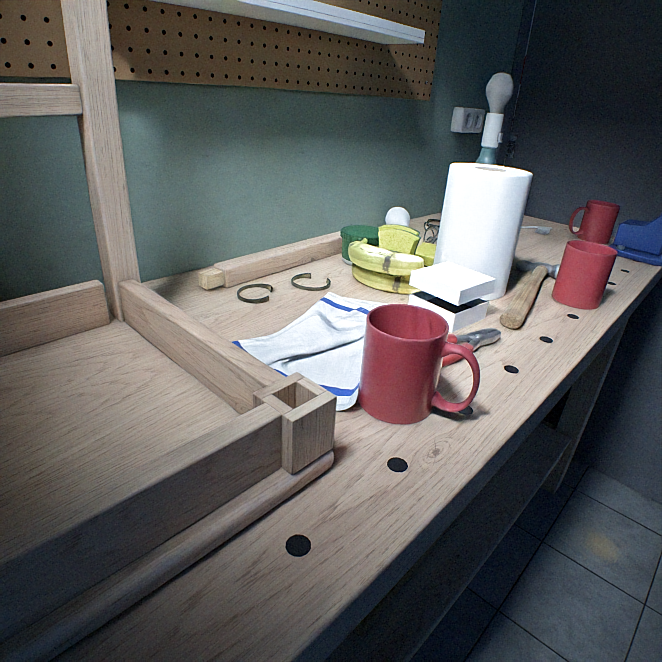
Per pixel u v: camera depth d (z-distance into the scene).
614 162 1.291
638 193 1.270
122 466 0.349
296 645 0.260
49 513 0.241
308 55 0.783
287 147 0.854
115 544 0.261
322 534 0.331
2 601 0.218
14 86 0.398
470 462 0.408
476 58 1.198
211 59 0.661
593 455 1.599
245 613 0.275
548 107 1.374
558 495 1.501
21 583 0.223
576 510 1.445
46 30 0.502
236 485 0.325
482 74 1.247
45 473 0.336
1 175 0.544
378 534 0.334
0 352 0.471
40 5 0.488
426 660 1.020
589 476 1.587
